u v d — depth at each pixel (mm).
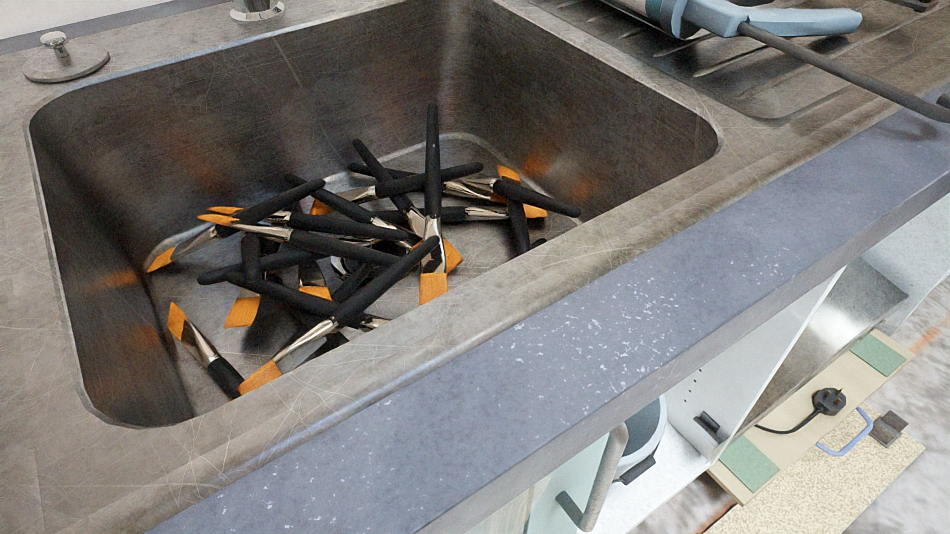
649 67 476
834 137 397
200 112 539
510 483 251
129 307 436
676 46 510
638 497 964
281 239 507
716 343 305
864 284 1169
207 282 460
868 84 402
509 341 284
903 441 1186
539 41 551
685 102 438
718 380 893
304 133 610
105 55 498
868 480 1130
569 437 259
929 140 400
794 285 324
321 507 228
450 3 615
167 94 514
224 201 602
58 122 468
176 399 425
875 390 1179
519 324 291
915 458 1161
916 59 478
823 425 1124
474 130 706
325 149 635
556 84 553
